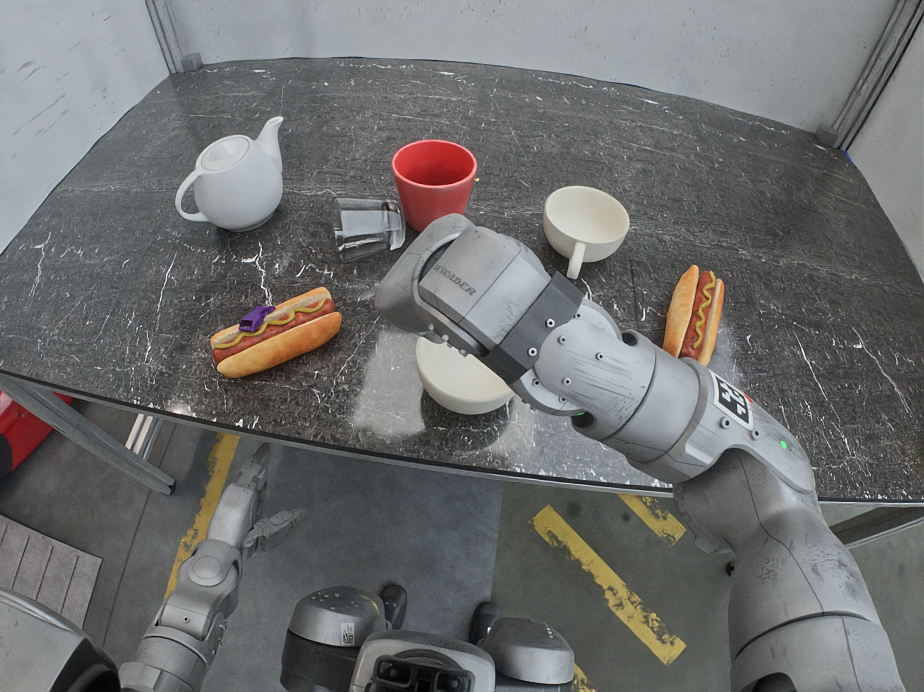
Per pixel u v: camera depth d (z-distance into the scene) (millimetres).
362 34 910
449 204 573
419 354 458
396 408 492
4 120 565
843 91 776
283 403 491
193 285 580
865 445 464
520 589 1091
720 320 563
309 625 443
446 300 201
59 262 610
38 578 974
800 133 876
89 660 109
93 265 604
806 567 150
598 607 1062
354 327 546
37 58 585
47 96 639
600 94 880
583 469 457
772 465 201
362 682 367
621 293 582
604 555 1134
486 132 776
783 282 606
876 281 622
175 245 622
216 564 376
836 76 755
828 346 545
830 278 617
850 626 120
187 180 543
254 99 856
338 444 468
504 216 654
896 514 590
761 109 883
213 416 480
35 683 85
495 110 821
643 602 1064
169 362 516
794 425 482
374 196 674
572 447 470
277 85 888
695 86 886
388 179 697
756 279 606
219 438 1289
